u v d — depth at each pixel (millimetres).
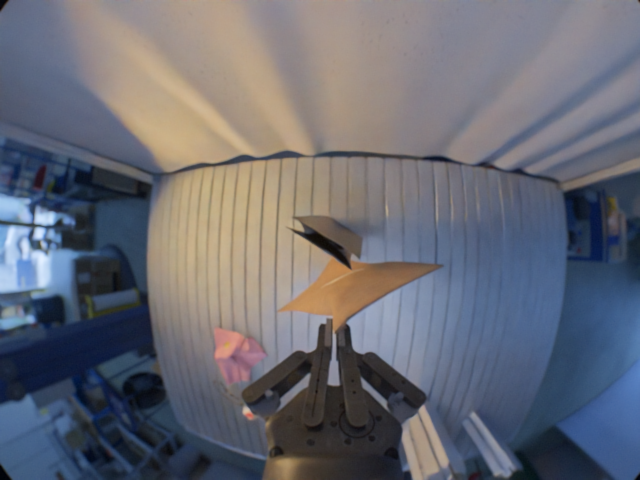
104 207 1899
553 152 331
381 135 461
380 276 259
